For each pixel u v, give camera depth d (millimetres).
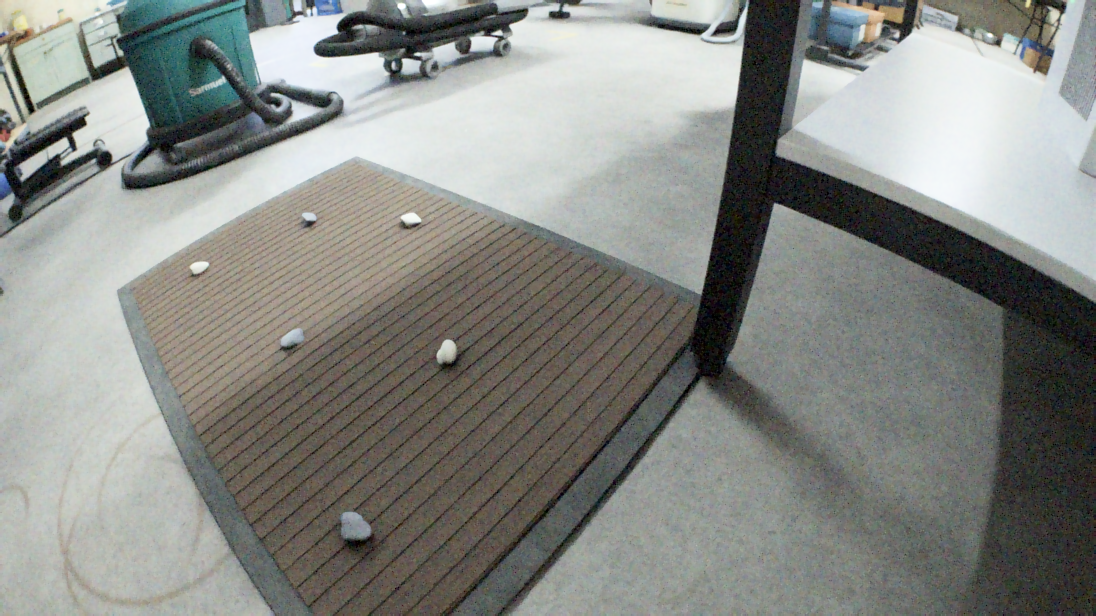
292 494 339
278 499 334
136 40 738
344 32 1047
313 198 707
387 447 374
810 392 409
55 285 596
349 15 1020
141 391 424
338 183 740
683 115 942
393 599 282
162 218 732
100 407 404
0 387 417
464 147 835
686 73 1211
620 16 2043
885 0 1725
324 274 552
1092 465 299
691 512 333
